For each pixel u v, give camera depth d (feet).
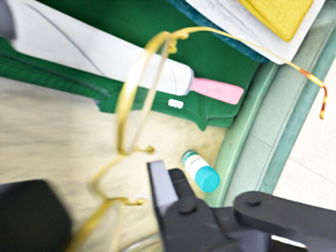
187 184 0.201
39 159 0.726
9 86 0.649
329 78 1.151
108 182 0.860
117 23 0.646
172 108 0.904
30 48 0.506
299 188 1.128
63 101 0.696
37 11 0.499
